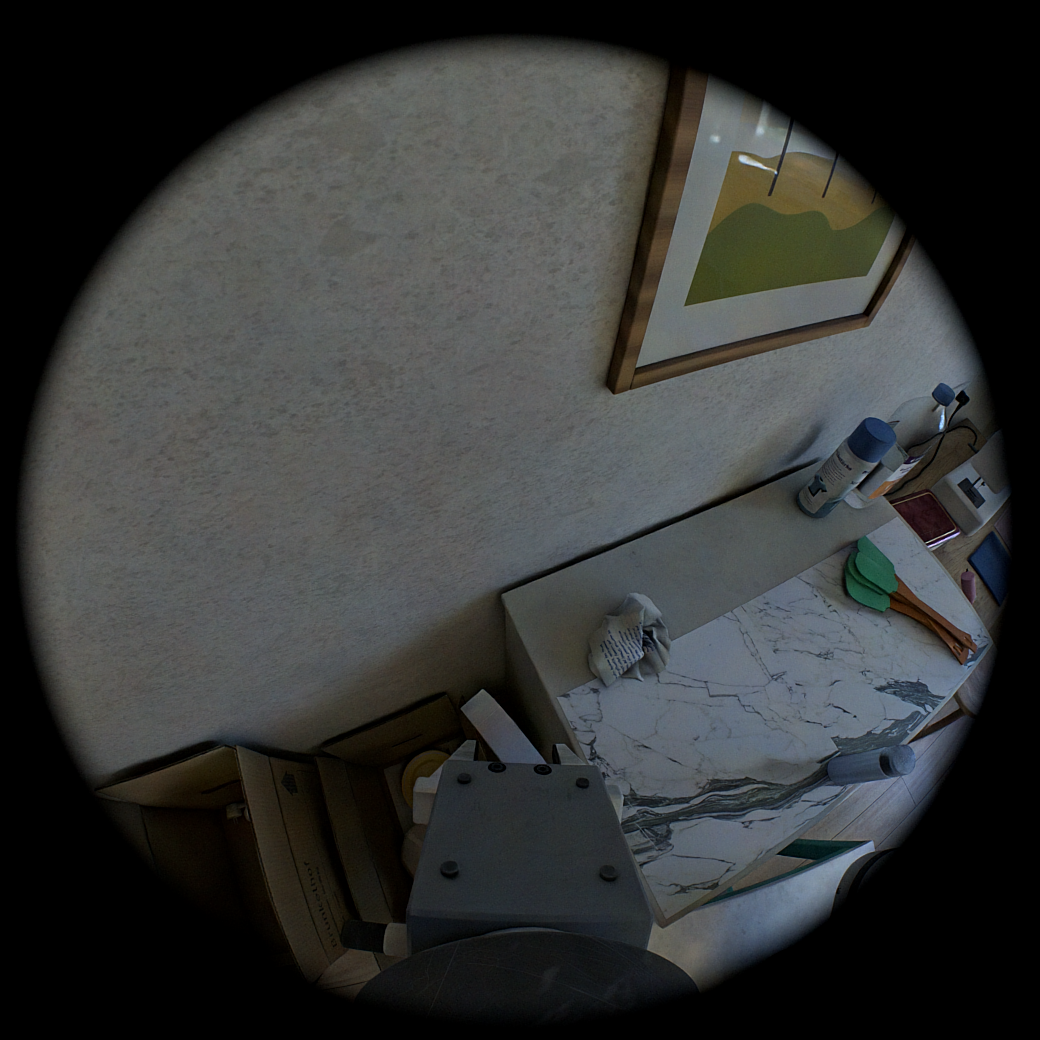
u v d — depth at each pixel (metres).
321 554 0.432
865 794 1.299
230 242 0.195
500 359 0.333
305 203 0.197
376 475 0.377
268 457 0.313
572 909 0.116
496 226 0.249
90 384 0.211
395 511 0.428
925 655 0.615
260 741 0.818
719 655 0.622
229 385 0.256
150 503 0.294
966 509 0.952
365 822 1.031
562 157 0.228
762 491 0.785
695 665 0.614
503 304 0.295
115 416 0.234
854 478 0.654
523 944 0.086
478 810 0.162
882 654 0.619
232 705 0.629
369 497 0.396
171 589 0.374
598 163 0.239
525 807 0.165
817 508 0.734
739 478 0.756
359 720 0.973
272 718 0.741
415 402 0.332
